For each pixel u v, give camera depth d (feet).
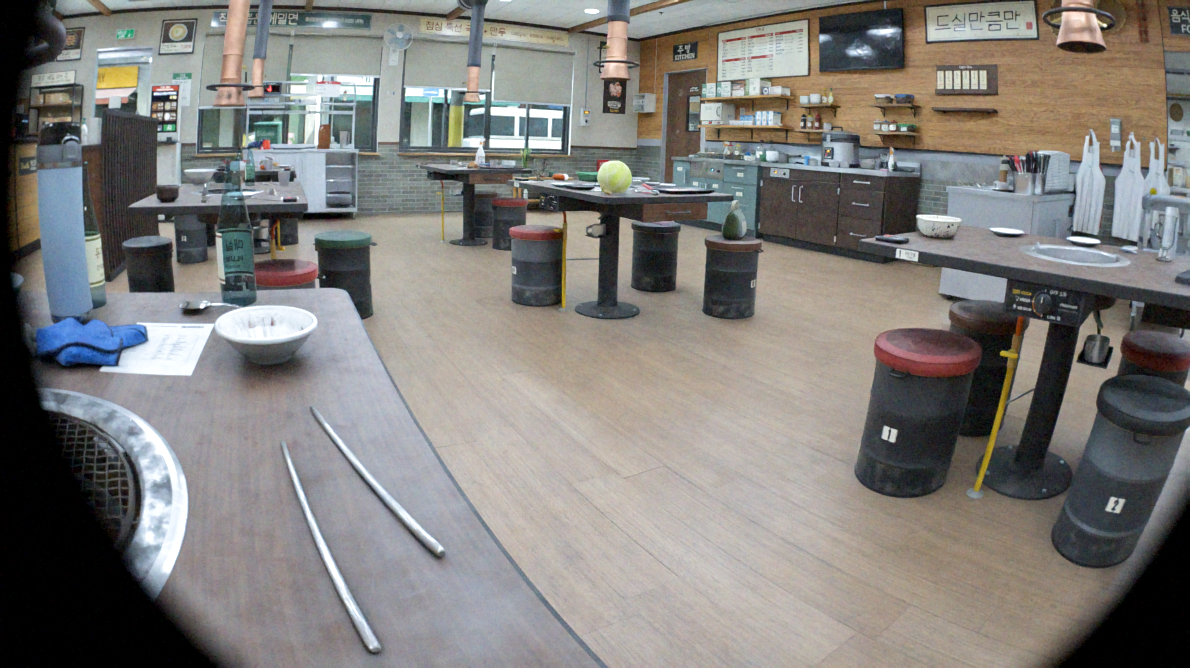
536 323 10.074
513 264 11.307
